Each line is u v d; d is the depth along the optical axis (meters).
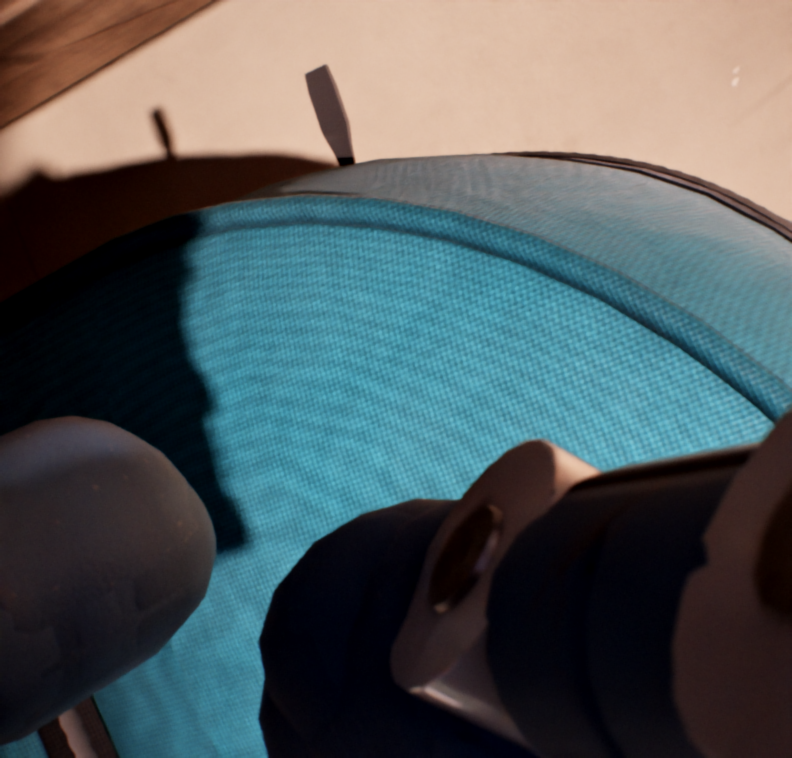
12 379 0.322
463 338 0.257
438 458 0.256
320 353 0.269
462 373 0.255
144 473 0.101
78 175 0.768
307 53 0.678
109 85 0.749
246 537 0.275
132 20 0.404
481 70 0.629
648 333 0.246
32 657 0.090
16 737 0.095
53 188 0.779
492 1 0.623
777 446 0.051
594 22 0.598
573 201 0.289
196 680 0.287
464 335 0.257
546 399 0.249
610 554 0.059
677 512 0.056
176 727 0.294
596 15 0.597
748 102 0.566
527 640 0.064
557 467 0.073
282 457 0.271
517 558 0.068
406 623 0.080
